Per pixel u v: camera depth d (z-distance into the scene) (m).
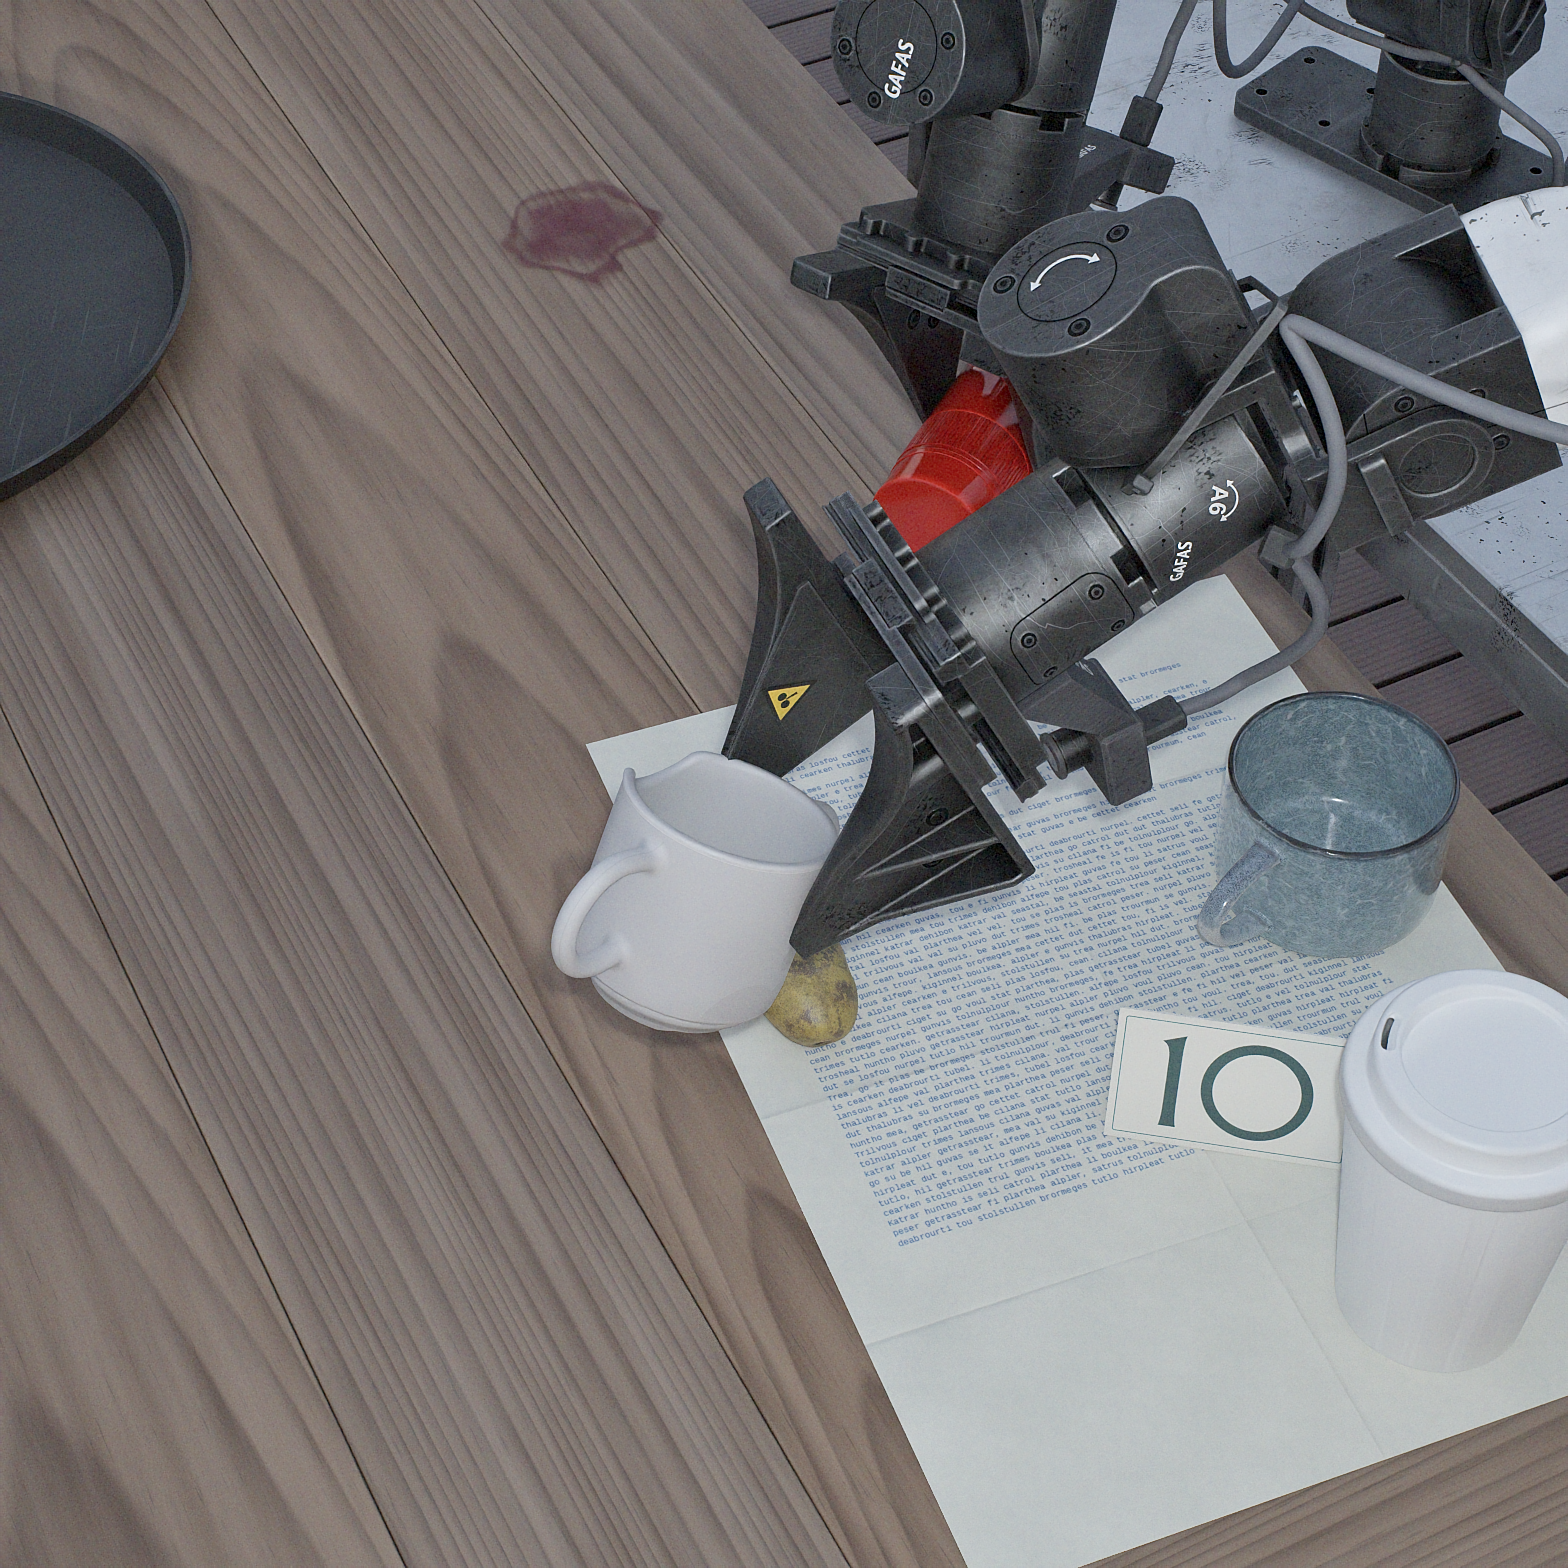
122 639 1.305
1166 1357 1.054
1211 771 1.249
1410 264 0.915
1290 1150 1.109
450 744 1.261
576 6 1.650
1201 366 0.885
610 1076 1.140
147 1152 1.116
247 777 1.248
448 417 1.408
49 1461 1.026
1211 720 1.270
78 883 1.208
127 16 1.643
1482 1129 0.955
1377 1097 0.974
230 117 1.577
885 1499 1.016
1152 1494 1.017
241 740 1.263
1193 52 1.581
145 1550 1.003
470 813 1.234
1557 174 1.459
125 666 1.293
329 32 1.632
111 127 1.571
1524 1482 1.020
